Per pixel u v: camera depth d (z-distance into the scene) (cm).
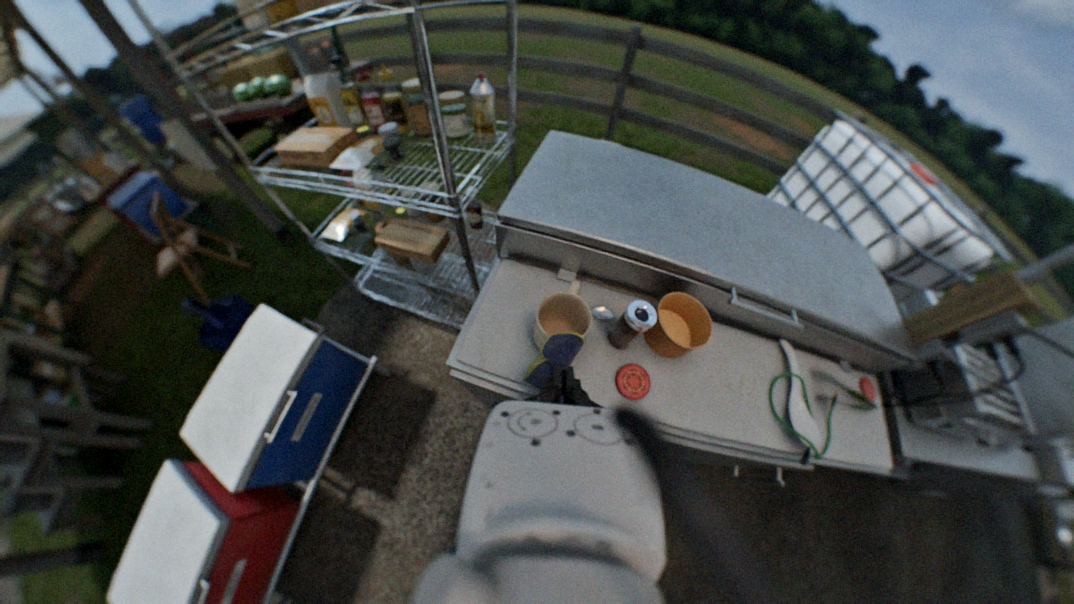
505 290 51.8
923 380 37.9
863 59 2884.0
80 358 91.8
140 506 66.1
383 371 120.5
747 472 104.3
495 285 52.3
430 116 35.0
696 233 46.9
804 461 33.9
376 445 108.7
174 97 66.3
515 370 43.7
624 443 12.5
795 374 41.0
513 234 50.4
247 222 188.3
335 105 64.7
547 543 6.8
